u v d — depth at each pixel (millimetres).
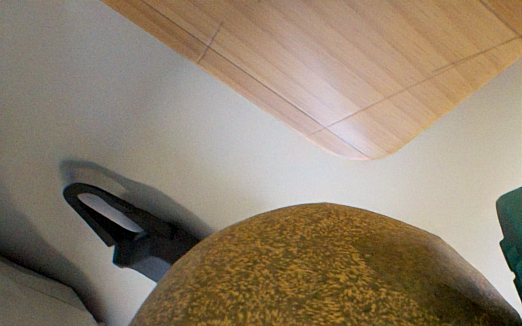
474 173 172
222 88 166
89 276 262
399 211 191
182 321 50
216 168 192
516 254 54
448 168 173
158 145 189
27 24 162
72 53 166
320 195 192
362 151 143
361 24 117
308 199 195
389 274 56
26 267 267
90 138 192
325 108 135
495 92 150
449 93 126
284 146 178
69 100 181
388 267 56
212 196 203
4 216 238
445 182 177
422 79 124
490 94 151
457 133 162
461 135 162
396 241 60
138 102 176
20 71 176
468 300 58
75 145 196
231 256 55
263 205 202
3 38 167
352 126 138
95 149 196
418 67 122
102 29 158
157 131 184
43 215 232
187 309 51
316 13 117
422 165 174
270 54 127
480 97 152
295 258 55
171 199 209
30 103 185
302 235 59
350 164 179
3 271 251
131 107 178
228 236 58
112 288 267
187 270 56
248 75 132
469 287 60
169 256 213
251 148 182
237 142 181
